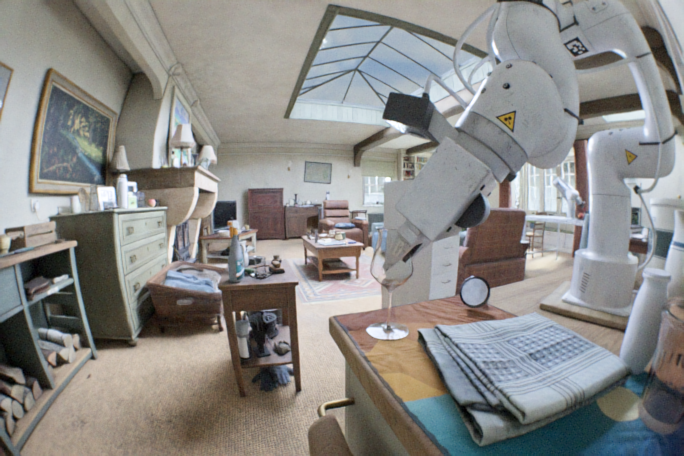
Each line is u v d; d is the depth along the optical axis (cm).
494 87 19.0
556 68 18.6
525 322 26.2
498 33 19.8
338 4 171.7
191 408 102.0
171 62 223.7
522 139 18.9
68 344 96.3
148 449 68.8
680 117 109.3
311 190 766.6
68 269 108.5
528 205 625.6
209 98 359.5
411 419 16.6
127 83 217.3
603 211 27.7
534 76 16.3
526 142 19.0
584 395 11.7
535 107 17.3
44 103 89.2
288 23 197.3
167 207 240.5
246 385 127.8
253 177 714.1
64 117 119.3
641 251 130.3
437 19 181.7
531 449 11.0
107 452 57.2
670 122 13.2
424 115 23.5
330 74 420.7
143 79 229.6
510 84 17.7
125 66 200.8
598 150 27.2
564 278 47.6
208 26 180.8
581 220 289.8
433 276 141.9
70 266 109.0
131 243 160.2
